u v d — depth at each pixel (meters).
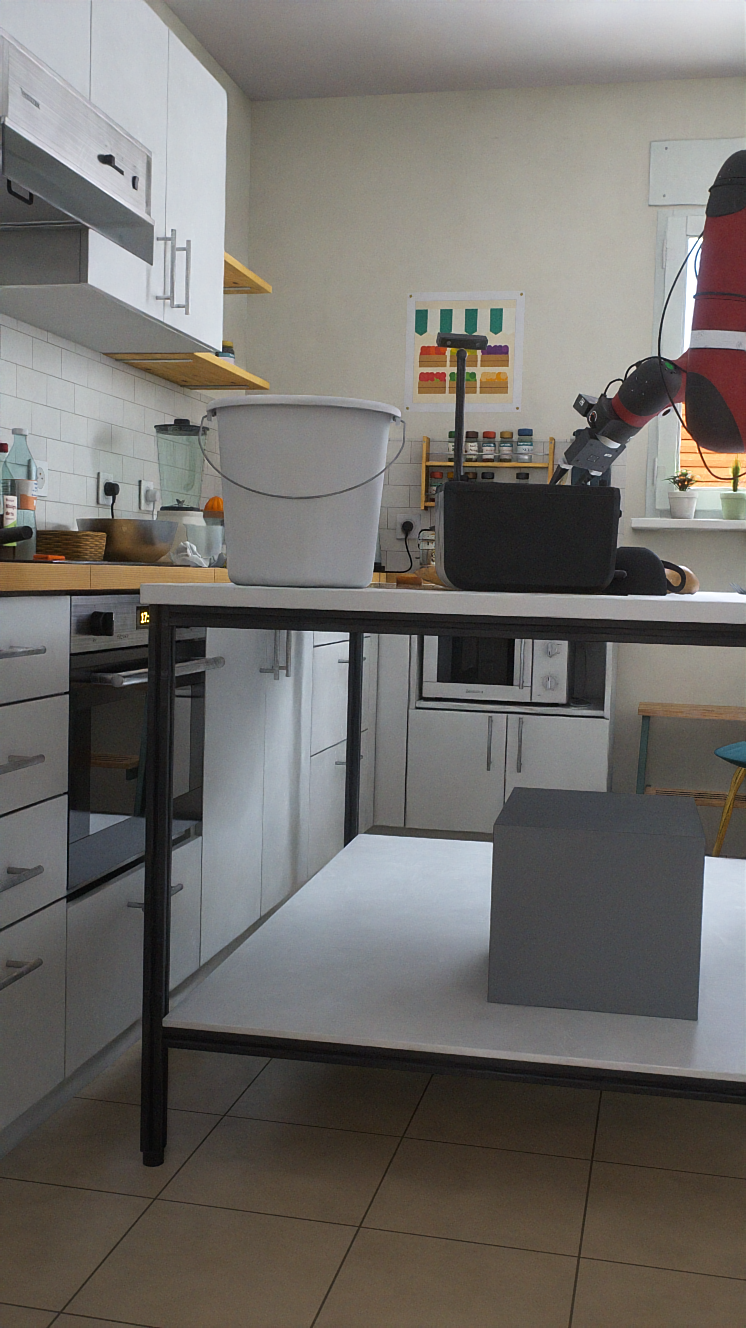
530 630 1.831
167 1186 1.919
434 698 4.248
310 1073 2.365
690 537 4.317
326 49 4.076
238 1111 2.190
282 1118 2.168
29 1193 1.885
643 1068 1.832
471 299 4.423
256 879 2.969
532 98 4.342
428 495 4.487
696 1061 1.848
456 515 2.023
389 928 2.494
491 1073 1.873
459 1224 1.831
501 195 4.383
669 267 4.236
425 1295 1.648
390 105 4.445
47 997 1.967
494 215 4.392
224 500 2.013
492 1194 1.922
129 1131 2.101
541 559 2.042
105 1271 1.683
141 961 2.322
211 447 4.278
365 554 2.001
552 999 2.058
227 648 2.706
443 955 2.327
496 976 2.073
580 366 4.361
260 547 1.953
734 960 2.347
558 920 2.049
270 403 1.897
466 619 1.840
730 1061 1.852
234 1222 1.819
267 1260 1.721
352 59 4.149
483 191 4.395
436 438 4.470
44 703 1.917
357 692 3.332
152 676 1.932
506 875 2.060
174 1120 2.148
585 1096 2.295
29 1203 1.856
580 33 3.902
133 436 3.659
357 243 4.497
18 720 1.842
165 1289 1.645
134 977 2.294
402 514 4.501
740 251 2.283
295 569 1.945
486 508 2.025
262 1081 2.322
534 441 4.399
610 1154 2.067
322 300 4.536
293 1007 2.028
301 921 2.526
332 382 4.545
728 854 4.351
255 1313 1.598
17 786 1.848
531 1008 2.055
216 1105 2.212
